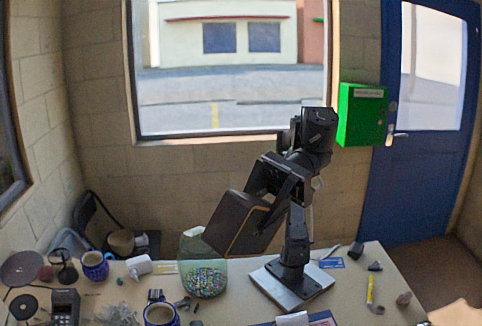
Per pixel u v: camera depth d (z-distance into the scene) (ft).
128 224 6.275
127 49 5.141
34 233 3.649
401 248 7.196
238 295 2.608
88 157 5.606
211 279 2.729
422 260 6.587
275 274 2.736
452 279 5.662
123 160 5.696
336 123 1.640
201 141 5.749
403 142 6.037
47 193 4.211
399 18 4.945
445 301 5.082
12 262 2.709
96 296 2.490
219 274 2.806
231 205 1.535
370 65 5.316
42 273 2.585
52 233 4.218
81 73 4.951
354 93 5.112
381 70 5.323
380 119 5.329
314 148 1.746
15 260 2.753
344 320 2.215
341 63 5.277
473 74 5.478
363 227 6.790
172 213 6.239
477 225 6.282
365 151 6.033
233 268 2.962
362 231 6.837
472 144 6.248
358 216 6.688
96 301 2.428
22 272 2.592
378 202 6.598
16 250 3.088
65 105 4.980
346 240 6.946
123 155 5.656
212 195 6.139
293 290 2.528
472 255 6.253
